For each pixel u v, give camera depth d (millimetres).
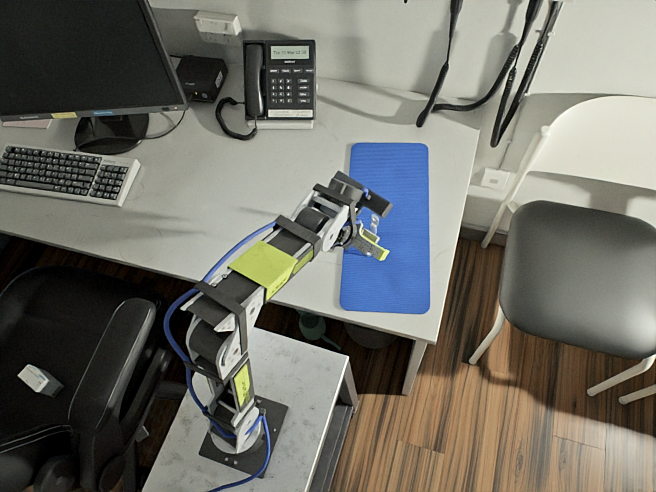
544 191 1514
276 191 1190
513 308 1276
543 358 1659
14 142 1337
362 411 1631
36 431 955
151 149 1285
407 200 1142
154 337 1244
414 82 1271
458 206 1127
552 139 1180
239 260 672
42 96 1193
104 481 1006
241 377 707
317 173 1204
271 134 1273
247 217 1163
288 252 706
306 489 911
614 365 1630
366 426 1608
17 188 1240
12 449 880
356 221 829
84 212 1210
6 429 1166
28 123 1358
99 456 984
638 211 1471
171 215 1184
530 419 1576
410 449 1566
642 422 1545
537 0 871
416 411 1616
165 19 1331
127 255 1143
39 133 1345
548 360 1655
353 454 1573
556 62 1097
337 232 796
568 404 1587
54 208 1224
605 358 1642
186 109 1216
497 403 1606
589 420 1560
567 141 1188
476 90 1235
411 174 1174
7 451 870
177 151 1274
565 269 1280
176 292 1891
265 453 929
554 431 1554
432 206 1133
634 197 1420
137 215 1193
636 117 1117
